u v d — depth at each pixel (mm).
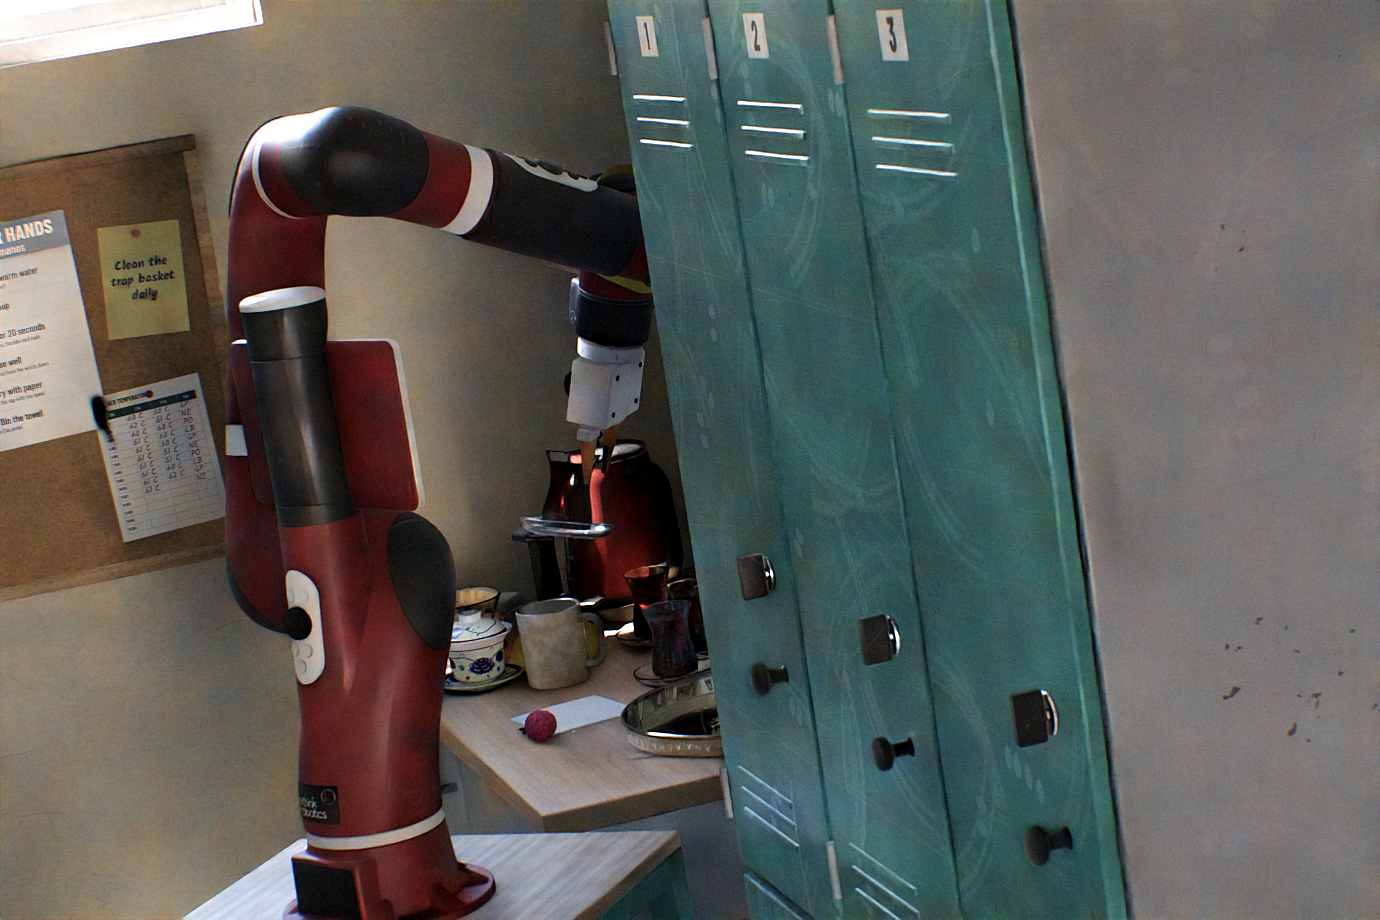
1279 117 2078
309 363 2956
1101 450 2068
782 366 2566
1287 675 2131
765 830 2887
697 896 3430
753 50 2475
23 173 4135
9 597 4198
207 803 4345
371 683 2991
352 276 4316
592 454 3462
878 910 2596
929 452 2276
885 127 2230
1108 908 2117
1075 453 2063
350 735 2992
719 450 2787
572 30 4366
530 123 4365
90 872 4307
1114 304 2058
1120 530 2079
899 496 2359
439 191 3080
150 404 4229
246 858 4371
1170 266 2067
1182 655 2105
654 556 4219
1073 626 2082
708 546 2882
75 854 4298
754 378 2646
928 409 2260
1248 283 2086
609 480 4195
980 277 2114
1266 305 2092
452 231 3133
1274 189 2083
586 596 4228
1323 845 2156
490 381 4393
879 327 2336
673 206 2775
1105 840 2109
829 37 2286
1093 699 2093
